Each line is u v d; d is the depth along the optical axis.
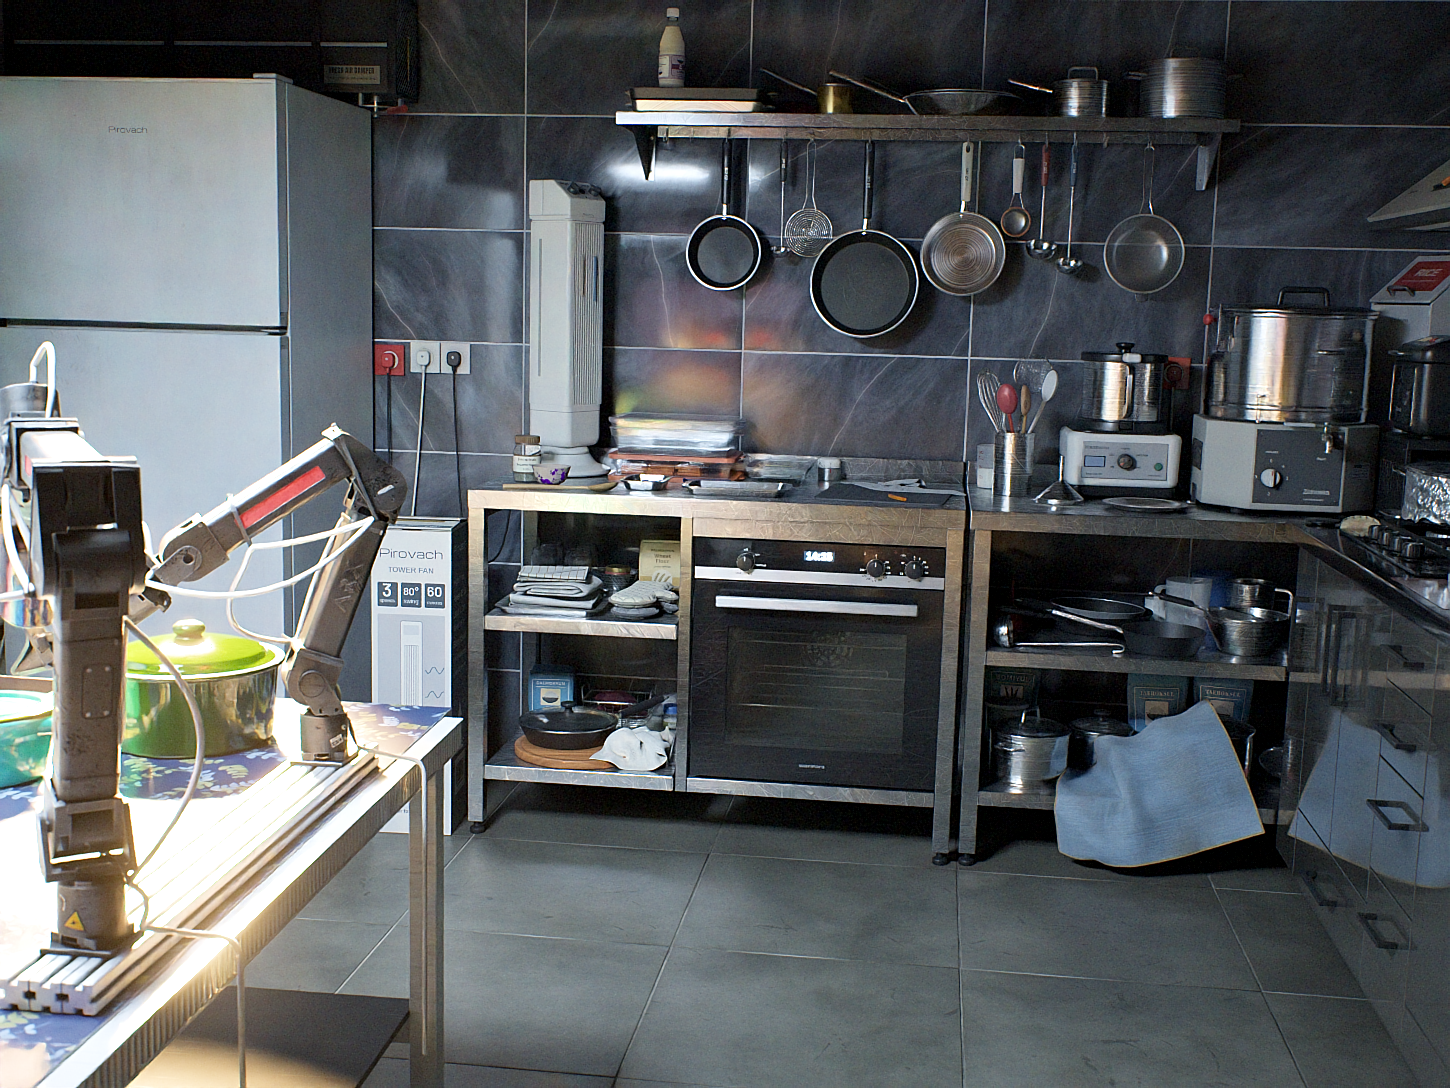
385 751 2.308
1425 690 2.787
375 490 2.083
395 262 4.567
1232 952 3.522
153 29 4.360
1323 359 3.851
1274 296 4.277
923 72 4.309
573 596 4.108
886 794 4.007
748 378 4.487
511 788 4.550
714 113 4.130
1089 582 4.449
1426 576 2.989
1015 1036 3.089
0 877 1.784
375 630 4.074
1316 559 3.611
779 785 4.038
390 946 3.435
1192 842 3.923
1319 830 3.473
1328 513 3.991
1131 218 4.295
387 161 4.528
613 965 3.368
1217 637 3.966
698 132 4.352
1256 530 3.795
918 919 3.662
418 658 4.078
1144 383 4.110
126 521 1.433
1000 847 4.163
